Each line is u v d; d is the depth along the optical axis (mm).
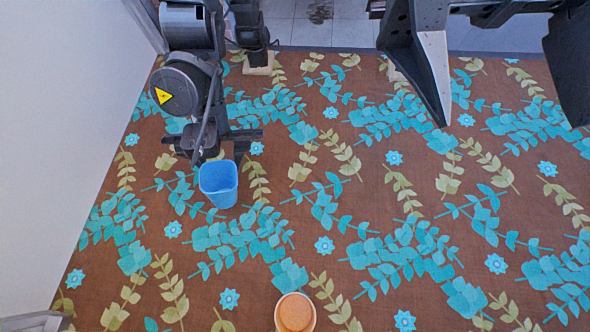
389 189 553
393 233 515
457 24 1057
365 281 482
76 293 504
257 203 558
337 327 455
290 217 541
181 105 301
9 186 415
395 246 505
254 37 586
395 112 633
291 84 689
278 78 700
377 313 460
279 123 640
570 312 443
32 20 430
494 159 567
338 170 578
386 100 649
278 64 721
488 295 461
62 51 484
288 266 501
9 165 413
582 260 475
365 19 1812
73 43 504
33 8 430
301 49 744
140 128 659
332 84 680
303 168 585
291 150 606
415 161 576
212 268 508
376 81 676
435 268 484
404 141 598
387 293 472
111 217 564
